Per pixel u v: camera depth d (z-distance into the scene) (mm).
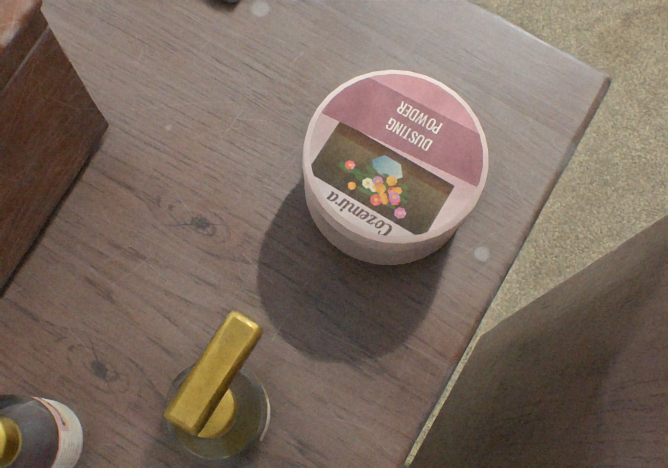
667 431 338
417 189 399
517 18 1397
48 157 399
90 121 425
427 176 402
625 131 1341
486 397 785
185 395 303
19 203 393
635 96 1361
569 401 503
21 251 420
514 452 562
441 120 411
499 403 708
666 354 389
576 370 528
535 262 1265
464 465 702
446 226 395
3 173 366
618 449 379
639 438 363
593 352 513
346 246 429
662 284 456
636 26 1401
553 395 548
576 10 1405
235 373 309
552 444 486
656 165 1324
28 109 360
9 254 409
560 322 656
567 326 624
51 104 377
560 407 515
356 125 408
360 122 409
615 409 414
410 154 405
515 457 552
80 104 405
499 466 580
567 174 1311
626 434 380
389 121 410
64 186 432
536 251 1271
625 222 1291
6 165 365
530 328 767
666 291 443
